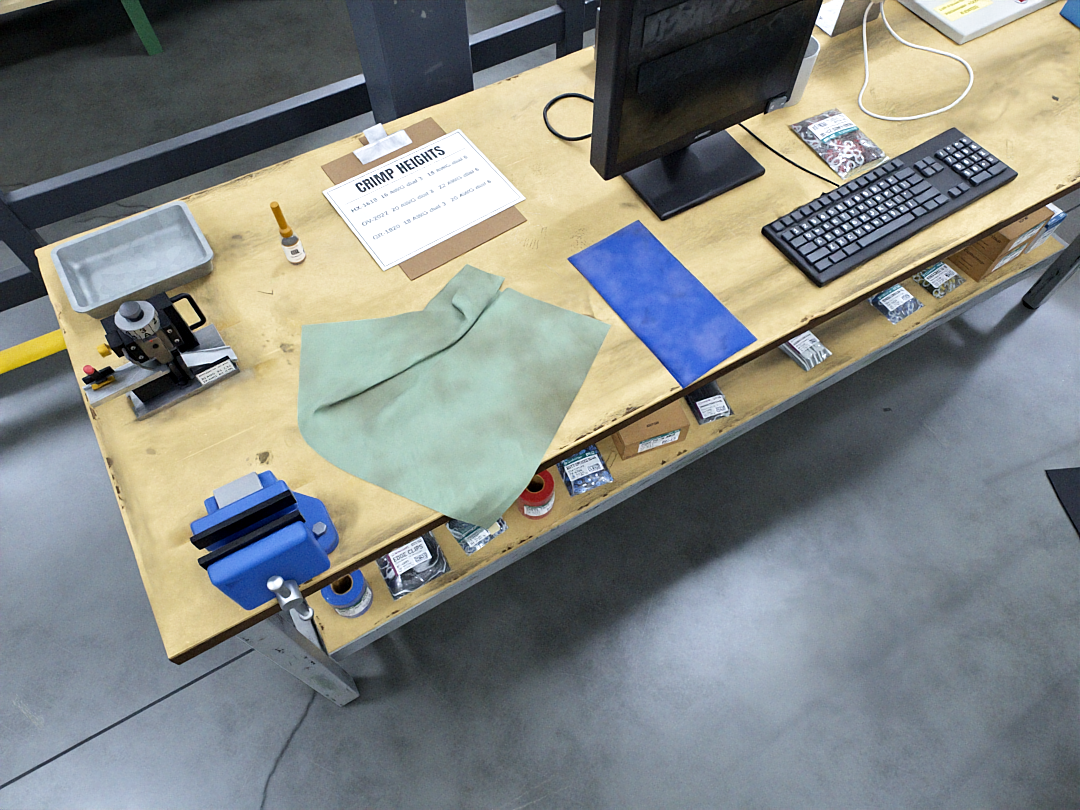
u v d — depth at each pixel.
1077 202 2.322
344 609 1.410
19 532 1.799
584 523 1.801
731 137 1.351
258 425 1.073
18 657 1.655
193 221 1.219
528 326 1.158
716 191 1.285
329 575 0.965
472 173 1.325
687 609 1.696
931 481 1.854
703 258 1.229
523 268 1.220
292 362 1.128
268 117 1.935
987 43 1.500
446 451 1.050
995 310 2.118
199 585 0.957
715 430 1.679
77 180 1.815
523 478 1.033
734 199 1.295
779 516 1.808
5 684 1.627
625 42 1.008
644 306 1.175
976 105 1.410
